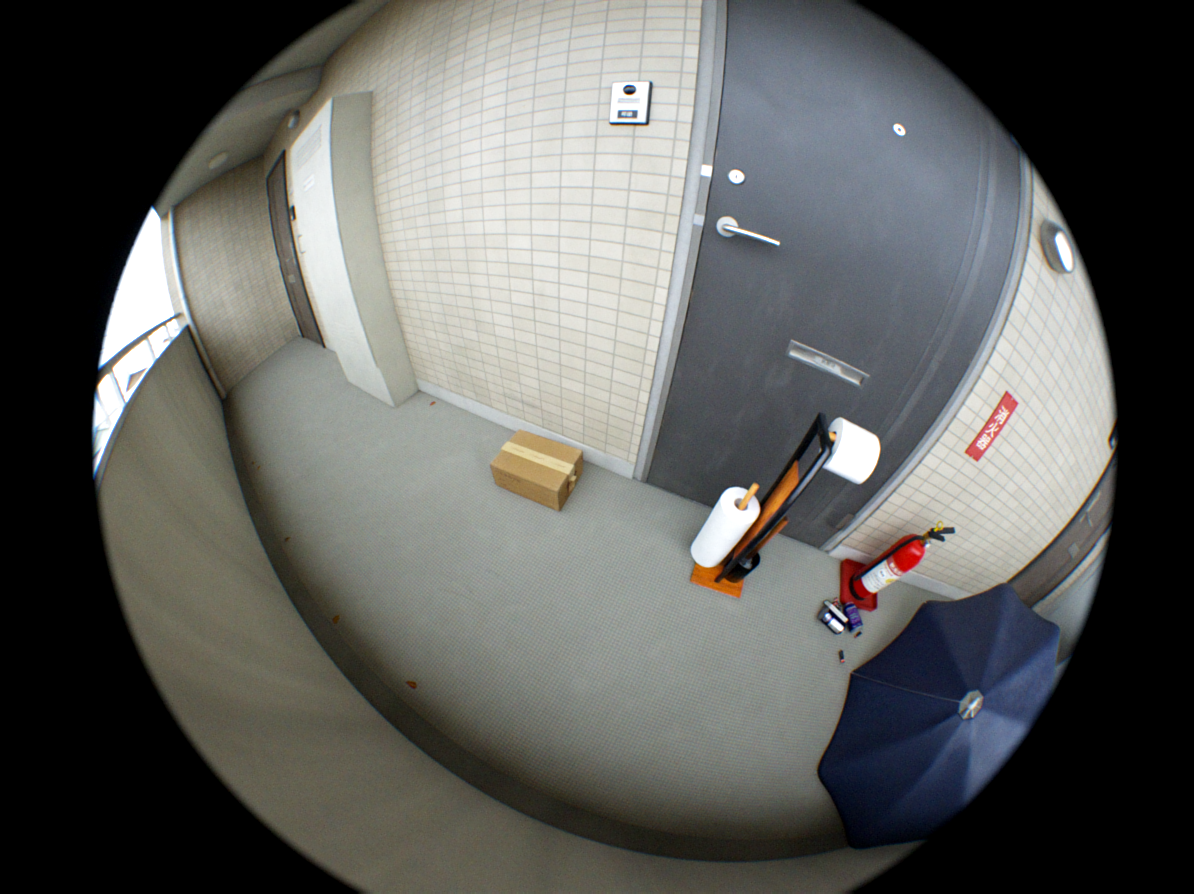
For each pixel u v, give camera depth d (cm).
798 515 104.8
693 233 63.1
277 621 51.2
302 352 209.2
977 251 24.4
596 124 50.1
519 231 79.9
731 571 96.9
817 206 44.8
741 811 42.1
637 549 110.6
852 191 37.8
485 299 103.4
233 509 73.2
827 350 65.6
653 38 26.6
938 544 75.3
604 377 104.8
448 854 13.8
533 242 81.1
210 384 130.4
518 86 44.5
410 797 26.8
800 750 55.0
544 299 93.8
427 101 49.5
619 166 57.1
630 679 78.4
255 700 16.4
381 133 60.6
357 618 78.3
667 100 40.3
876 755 34.2
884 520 85.0
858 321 56.6
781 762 53.3
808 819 31.8
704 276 69.4
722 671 79.6
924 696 36.4
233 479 95.3
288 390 166.3
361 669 66.2
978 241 22.5
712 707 71.1
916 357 51.9
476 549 105.3
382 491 117.4
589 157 57.6
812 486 93.8
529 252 83.9
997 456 44.9
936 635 51.0
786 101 29.7
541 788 50.8
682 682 77.6
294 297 188.2
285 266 161.5
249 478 107.3
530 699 71.7
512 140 58.6
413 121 56.3
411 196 81.4
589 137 53.3
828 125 29.3
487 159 64.8
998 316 28.4
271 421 141.2
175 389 44.8
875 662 67.2
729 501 81.7
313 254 97.2
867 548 96.5
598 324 92.1
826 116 27.7
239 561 52.2
